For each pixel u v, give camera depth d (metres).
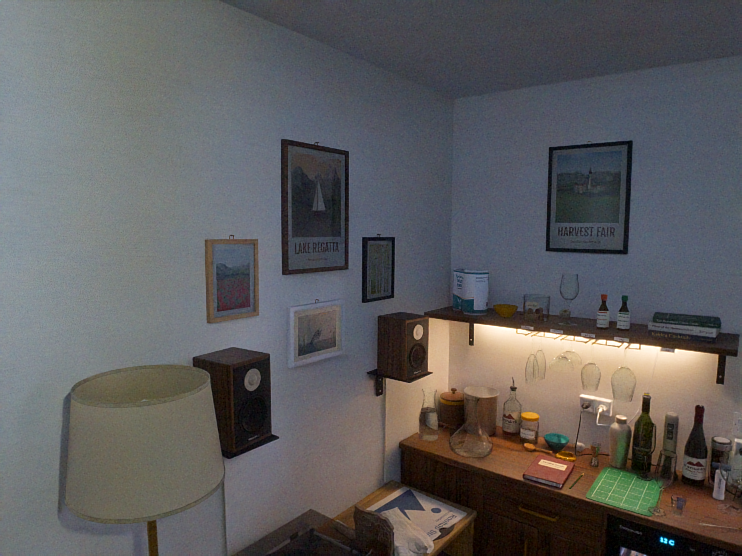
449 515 1.924
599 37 1.636
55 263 1.109
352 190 1.910
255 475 1.616
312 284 1.771
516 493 1.909
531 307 2.042
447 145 2.453
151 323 1.303
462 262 2.511
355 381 1.999
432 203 2.375
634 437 1.955
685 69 1.860
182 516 1.408
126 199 1.229
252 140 1.524
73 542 1.170
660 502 1.718
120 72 1.194
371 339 2.065
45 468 1.114
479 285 2.193
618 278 2.068
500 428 2.399
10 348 1.047
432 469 2.167
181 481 0.982
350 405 1.983
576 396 2.209
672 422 1.865
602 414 2.113
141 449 0.942
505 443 2.227
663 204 1.944
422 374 2.017
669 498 1.743
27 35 1.030
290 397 1.720
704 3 1.356
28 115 1.045
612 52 1.772
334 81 1.792
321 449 1.863
